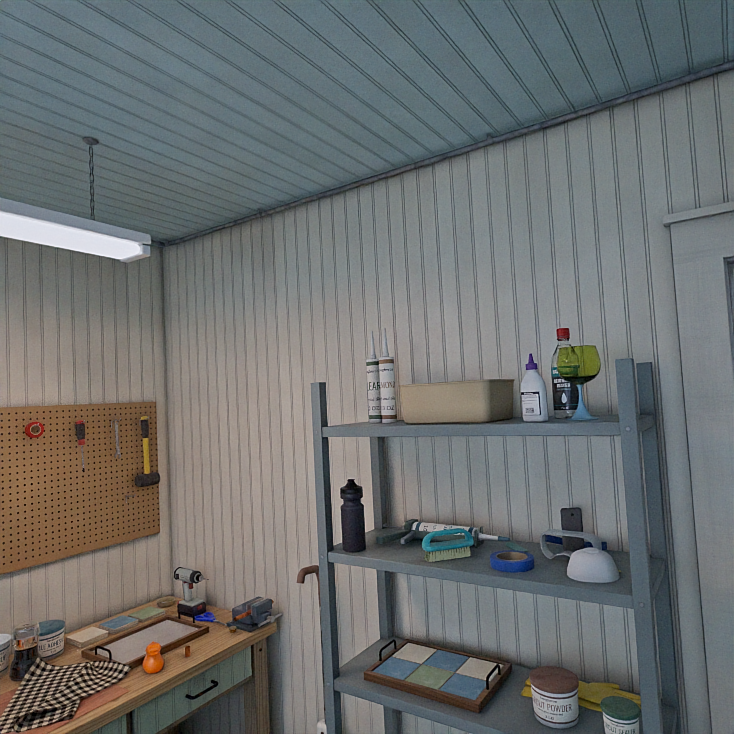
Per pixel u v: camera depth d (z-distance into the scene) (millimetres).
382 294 2021
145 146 1688
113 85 1364
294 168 1902
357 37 1231
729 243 1408
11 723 1575
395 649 1783
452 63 1346
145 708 1753
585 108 1568
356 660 1772
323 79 1385
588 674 1601
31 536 2135
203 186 2017
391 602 1978
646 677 1183
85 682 1770
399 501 1966
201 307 2584
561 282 1663
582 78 1440
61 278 2325
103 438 2404
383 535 1707
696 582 1455
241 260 2439
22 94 1382
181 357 2660
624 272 1565
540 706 1385
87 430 2348
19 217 1406
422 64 1344
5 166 1774
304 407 2221
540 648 1680
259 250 2378
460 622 1828
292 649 2236
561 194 1667
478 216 1816
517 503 1727
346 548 1661
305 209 2235
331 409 2144
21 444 2129
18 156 1710
